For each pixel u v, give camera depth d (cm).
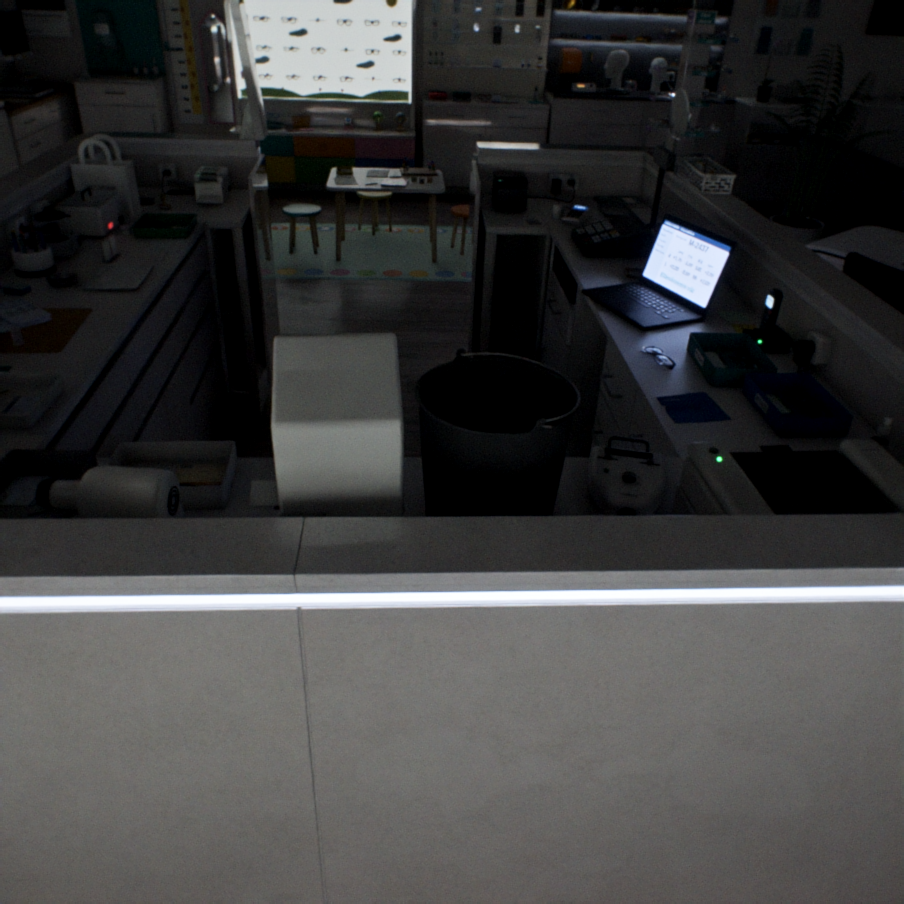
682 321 239.7
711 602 113.7
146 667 113.8
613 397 225.2
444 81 704.7
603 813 139.3
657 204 326.0
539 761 130.5
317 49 668.0
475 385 154.5
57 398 187.1
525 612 112.4
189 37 674.8
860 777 138.1
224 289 348.7
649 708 125.0
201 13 667.7
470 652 116.0
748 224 261.0
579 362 304.9
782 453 151.3
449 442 133.1
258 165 340.4
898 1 687.8
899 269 313.2
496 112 683.6
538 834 141.5
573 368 306.1
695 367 215.0
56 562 105.0
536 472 135.5
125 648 111.6
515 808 136.9
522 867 146.8
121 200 312.1
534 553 110.4
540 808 137.4
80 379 195.7
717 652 119.1
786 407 195.9
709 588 111.2
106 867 139.1
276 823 135.2
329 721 122.2
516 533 114.1
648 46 699.3
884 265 318.3
